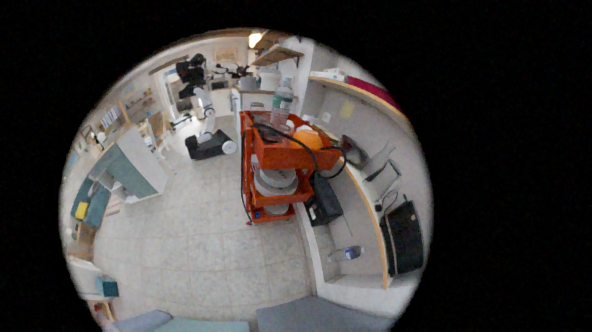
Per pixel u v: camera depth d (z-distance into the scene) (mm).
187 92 573
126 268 713
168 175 1298
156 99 1311
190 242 913
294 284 749
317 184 673
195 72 372
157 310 558
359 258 425
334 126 451
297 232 949
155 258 822
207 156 1352
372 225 348
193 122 2297
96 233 836
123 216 1021
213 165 1330
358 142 328
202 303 677
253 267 830
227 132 1776
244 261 851
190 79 432
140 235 915
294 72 308
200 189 1163
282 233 949
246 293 733
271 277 788
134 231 931
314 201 702
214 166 1321
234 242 920
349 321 166
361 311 183
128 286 614
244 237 939
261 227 977
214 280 777
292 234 943
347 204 547
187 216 1023
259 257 864
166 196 1138
